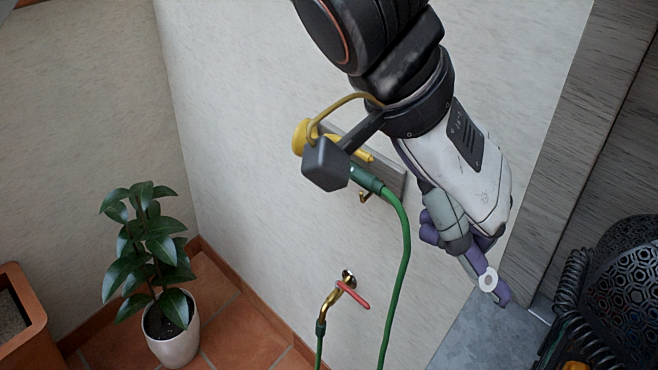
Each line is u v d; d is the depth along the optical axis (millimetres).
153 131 1412
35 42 1045
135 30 1235
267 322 1585
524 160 617
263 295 1539
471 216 295
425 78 257
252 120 1109
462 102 651
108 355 1471
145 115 1365
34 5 1016
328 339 1307
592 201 527
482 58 600
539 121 578
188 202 1659
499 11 558
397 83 253
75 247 1338
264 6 892
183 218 1669
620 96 428
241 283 1635
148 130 1395
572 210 513
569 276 431
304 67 880
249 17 944
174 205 1606
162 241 1139
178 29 1198
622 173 490
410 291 927
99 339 1512
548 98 558
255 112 1083
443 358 558
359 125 259
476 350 568
